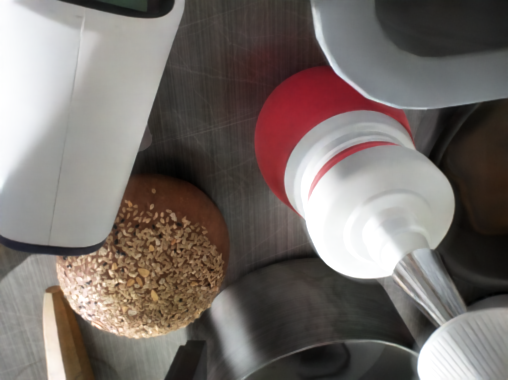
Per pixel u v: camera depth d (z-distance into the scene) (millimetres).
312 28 276
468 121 311
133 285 262
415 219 199
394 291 383
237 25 269
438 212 211
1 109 121
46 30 110
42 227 133
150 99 130
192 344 143
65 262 268
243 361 299
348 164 204
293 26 274
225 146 302
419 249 184
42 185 127
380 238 195
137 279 261
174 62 273
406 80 152
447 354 148
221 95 286
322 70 255
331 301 315
